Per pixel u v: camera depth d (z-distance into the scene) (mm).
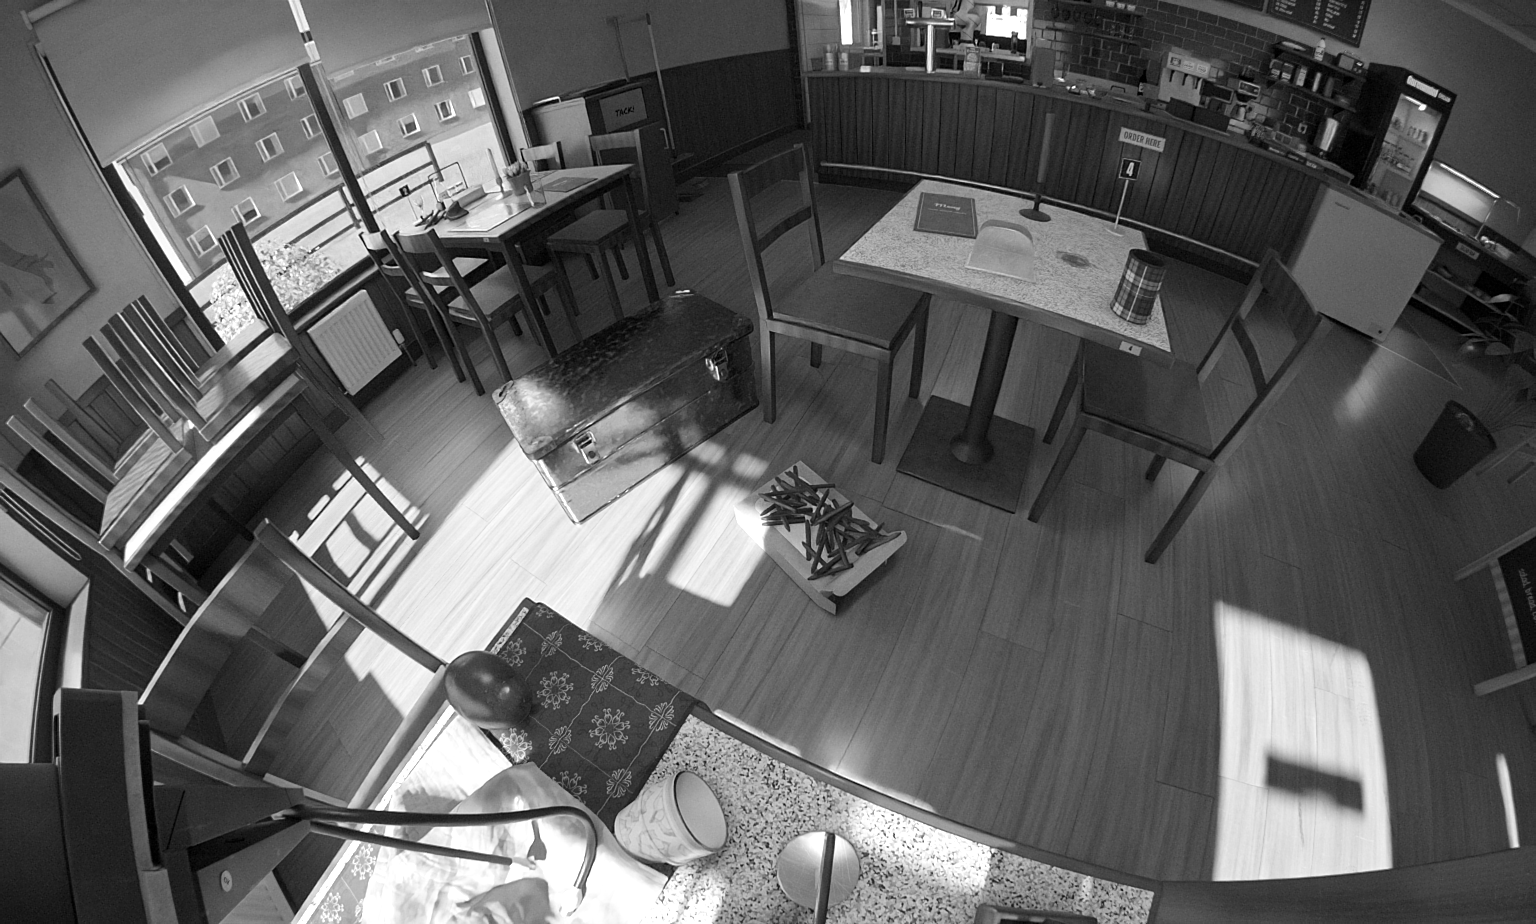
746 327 1517
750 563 1348
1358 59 1453
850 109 2941
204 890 54
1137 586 1111
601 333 1606
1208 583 1058
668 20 3012
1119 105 1973
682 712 401
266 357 1024
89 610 681
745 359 1612
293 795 123
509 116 2433
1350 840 460
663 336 1537
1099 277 842
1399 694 613
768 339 1430
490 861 265
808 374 1875
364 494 1729
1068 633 1070
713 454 1644
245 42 956
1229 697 834
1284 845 541
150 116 764
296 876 716
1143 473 1361
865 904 276
